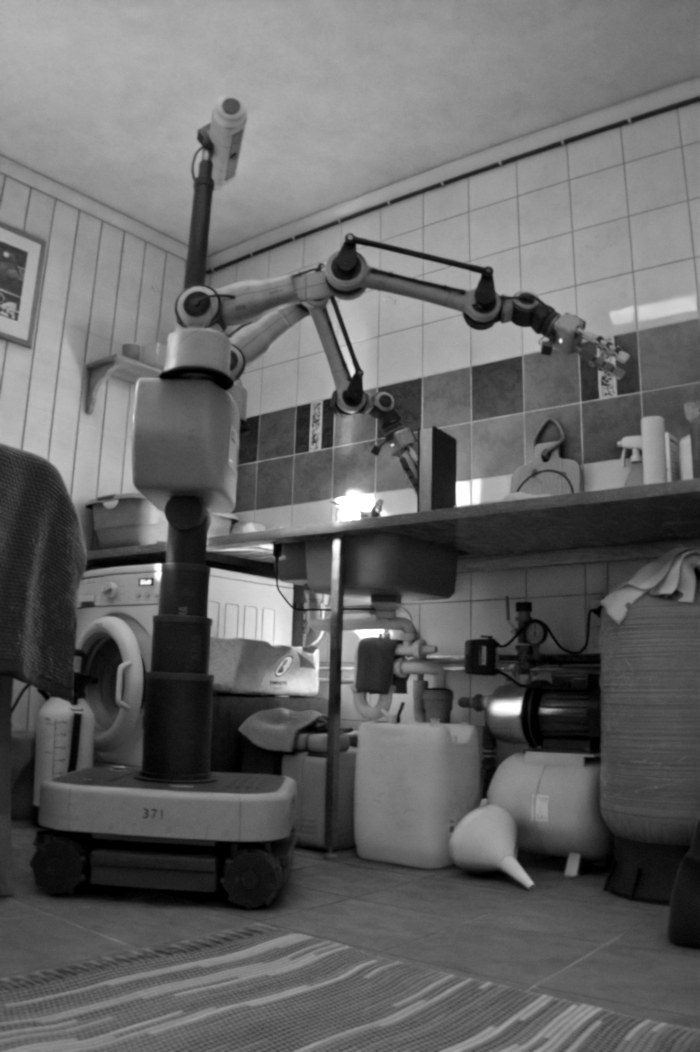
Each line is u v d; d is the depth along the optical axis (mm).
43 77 2691
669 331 2594
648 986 1298
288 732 2582
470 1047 1057
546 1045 1060
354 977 1335
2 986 1203
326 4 2384
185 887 1761
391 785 2335
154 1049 1014
